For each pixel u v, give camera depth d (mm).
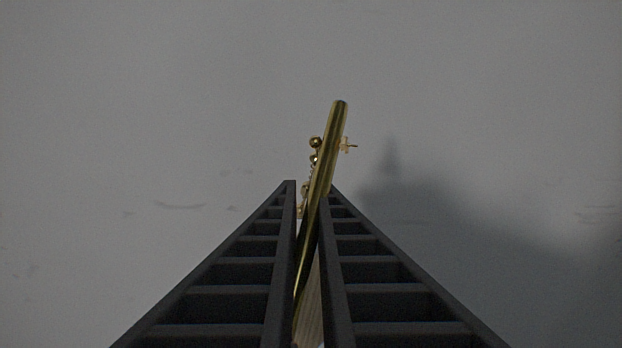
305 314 228
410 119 274
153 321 61
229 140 256
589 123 257
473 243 316
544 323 328
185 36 226
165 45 228
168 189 266
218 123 250
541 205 287
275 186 279
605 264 308
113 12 223
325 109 262
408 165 291
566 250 296
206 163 260
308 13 233
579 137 262
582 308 329
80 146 263
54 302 333
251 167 268
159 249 288
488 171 289
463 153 287
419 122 276
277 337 57
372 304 71
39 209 292
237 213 280
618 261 313
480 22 247
